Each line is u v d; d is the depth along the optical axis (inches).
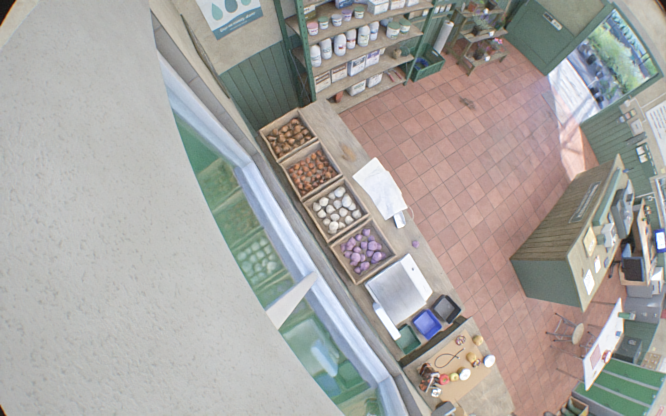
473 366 49.48
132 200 3.88
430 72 98.44
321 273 44.01
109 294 2.28
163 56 16.81
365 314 54.73
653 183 50.69
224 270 6.58
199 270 5.27
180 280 4.29
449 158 94.66
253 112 84.01
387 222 57.80
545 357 80.07
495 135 96.54
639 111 45.32
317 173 58.42
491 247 89.18
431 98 98.97
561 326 82.20
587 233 52.54
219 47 48.98
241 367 4.33
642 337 49.43
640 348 43.49
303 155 58.31
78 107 2.61
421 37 68.73
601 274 51.08
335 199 58.18
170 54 17.23
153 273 3.56
